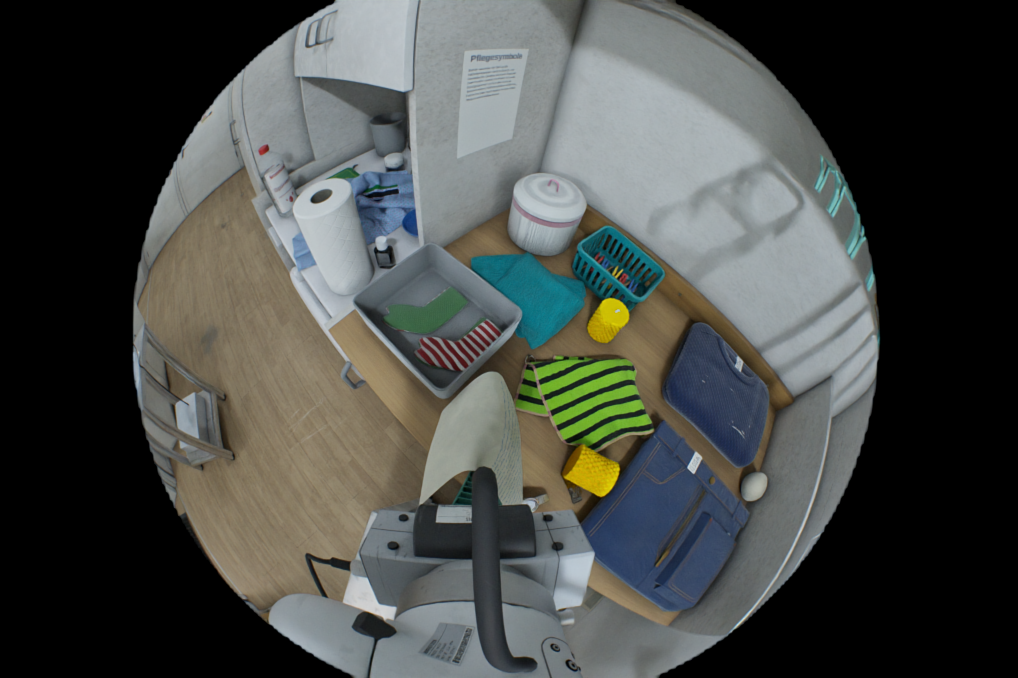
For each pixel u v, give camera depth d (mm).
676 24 224
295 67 418
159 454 644
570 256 698
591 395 522
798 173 275
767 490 416
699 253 566
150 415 382
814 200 274
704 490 429
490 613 53
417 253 560
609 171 599
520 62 386
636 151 519
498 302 551
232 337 1323
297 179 758
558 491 454
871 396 200
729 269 529
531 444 487
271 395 1234
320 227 432
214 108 965
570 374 532
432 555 122
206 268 1504
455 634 64
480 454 287
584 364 534
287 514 982
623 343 604
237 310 1407
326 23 232
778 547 248
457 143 458
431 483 288
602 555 371
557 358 558
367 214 719
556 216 574
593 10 305
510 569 118
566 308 586
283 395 1249
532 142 609
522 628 71
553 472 468
